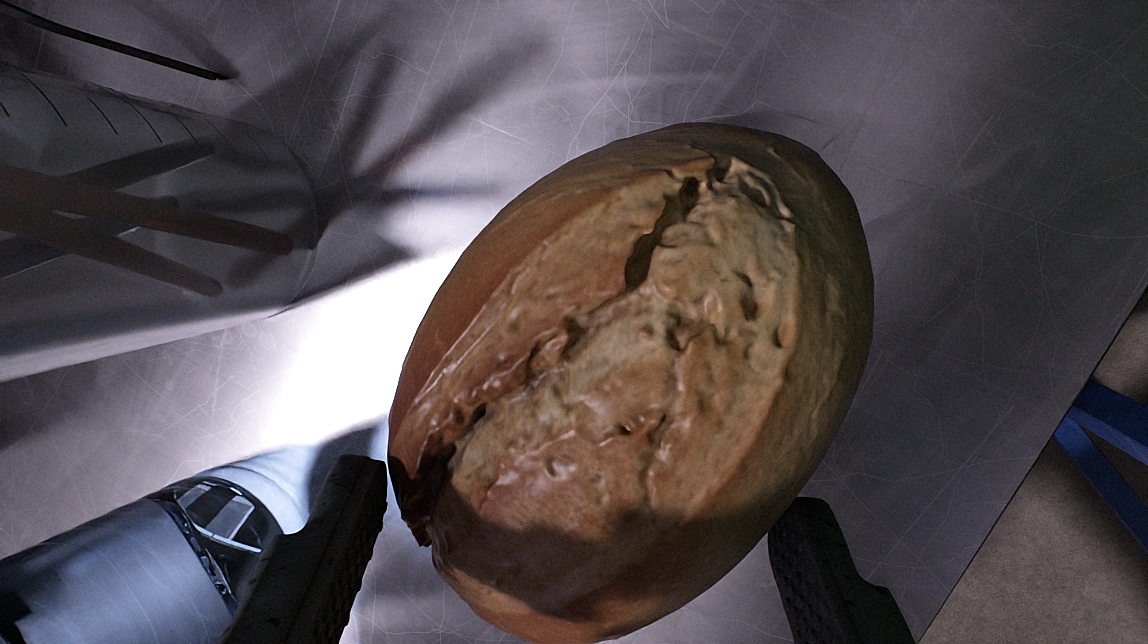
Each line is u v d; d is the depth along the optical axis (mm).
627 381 119
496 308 129
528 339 124
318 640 114
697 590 141
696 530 123
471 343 132
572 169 139
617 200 125
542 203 132
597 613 135
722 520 124
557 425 123
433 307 145
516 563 135
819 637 130
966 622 1074
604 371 121
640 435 118
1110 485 869
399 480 151
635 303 123
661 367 118
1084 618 1026
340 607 127
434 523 154
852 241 136
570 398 123
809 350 121
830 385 125
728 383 117
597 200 125
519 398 130
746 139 142
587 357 123
